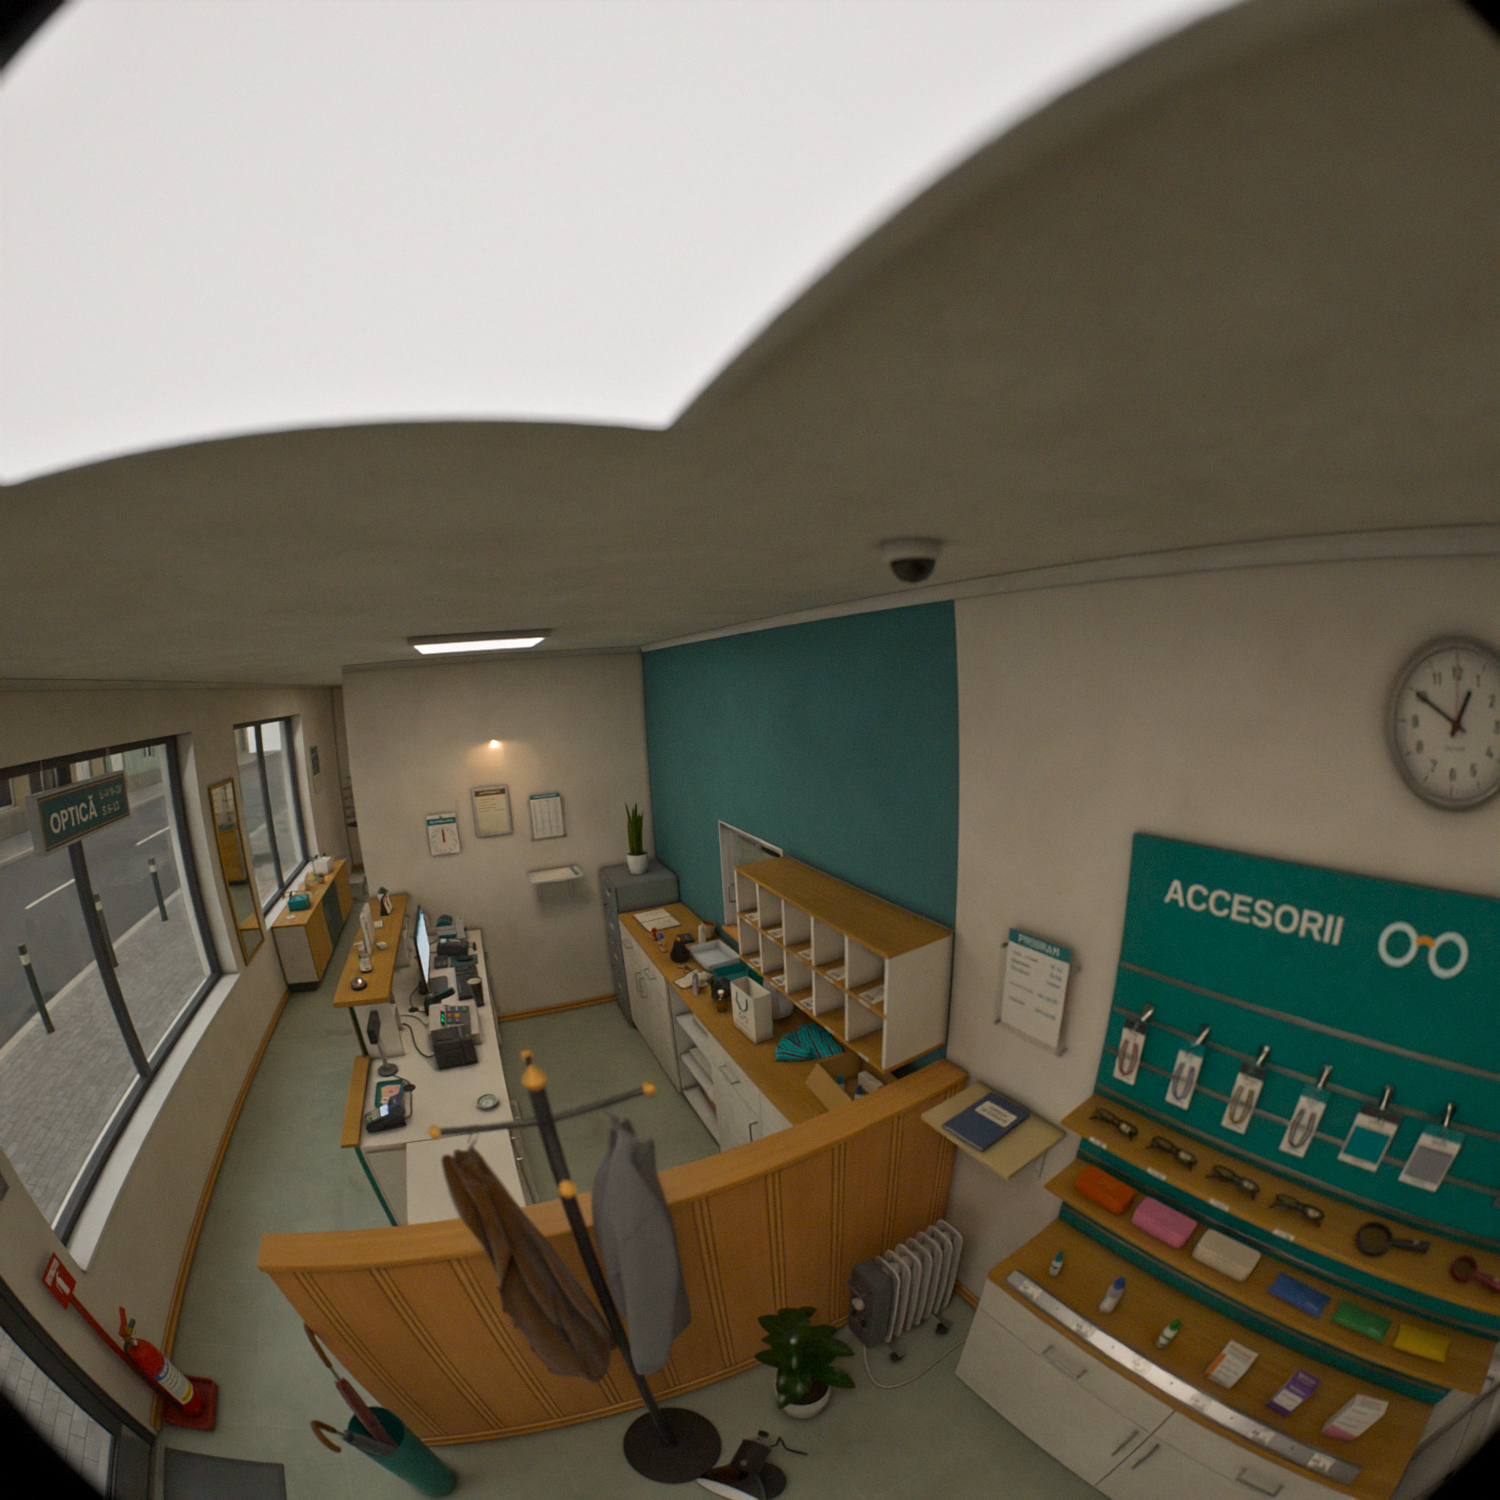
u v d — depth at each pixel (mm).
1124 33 75
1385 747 688
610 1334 950
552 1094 3129
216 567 662
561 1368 805
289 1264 754
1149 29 70
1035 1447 878
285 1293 734
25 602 463
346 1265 824
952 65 107
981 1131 1403
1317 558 772
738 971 2992
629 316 269
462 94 104
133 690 2051
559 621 2148
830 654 2235
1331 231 143
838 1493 840
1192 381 356
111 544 428
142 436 225
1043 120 123
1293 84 74
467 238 180
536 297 237
